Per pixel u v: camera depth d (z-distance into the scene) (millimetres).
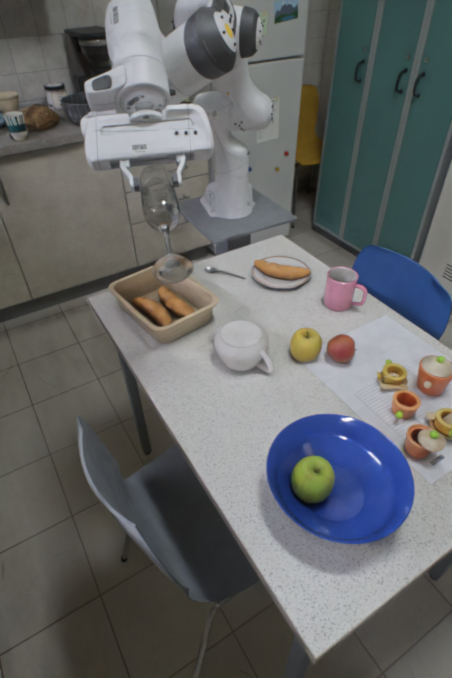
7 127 1857
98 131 679
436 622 1299
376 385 1002
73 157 2040
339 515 769
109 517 1554
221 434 907
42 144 1905
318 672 1213
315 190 3643
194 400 977
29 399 1971
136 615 1323
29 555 1459
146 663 1233
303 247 2947
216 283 1320
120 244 2422
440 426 880
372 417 934
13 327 2354
